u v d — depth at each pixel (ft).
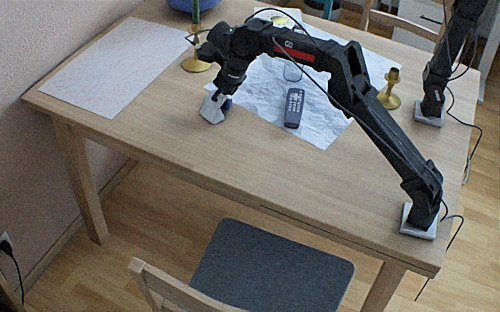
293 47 3.284
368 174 3.927
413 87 4.791
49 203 5.617
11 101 4.471
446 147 4.192
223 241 4.601
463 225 6.656
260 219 6.642
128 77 4.700
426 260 3.352
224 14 5.624
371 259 6.237
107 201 6.736
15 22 4.131
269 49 3.418
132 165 7.145
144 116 4.311
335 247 6.359
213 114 4.261
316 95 4.608
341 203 3.705
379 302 4.199
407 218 3.513
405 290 5.908
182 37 5.233
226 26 3.706
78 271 5.911
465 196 7.048
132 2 5.758
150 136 4.135
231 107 4.438
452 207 3.706
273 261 4.466
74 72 4.744
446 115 4.509
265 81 4.726
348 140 4.197
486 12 9.403
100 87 4.580
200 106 4.432
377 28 10.371
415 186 3.269
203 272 4.353
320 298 4.206
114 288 5.782
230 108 4.428
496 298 5.789
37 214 5.456
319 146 4.127
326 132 4.252
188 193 6.910
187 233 6.429
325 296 4.221
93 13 5.164
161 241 6.318
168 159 3.957
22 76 4.497
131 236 6.346
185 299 2.798
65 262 5.989
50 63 4.822
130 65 4.843
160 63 4.878
